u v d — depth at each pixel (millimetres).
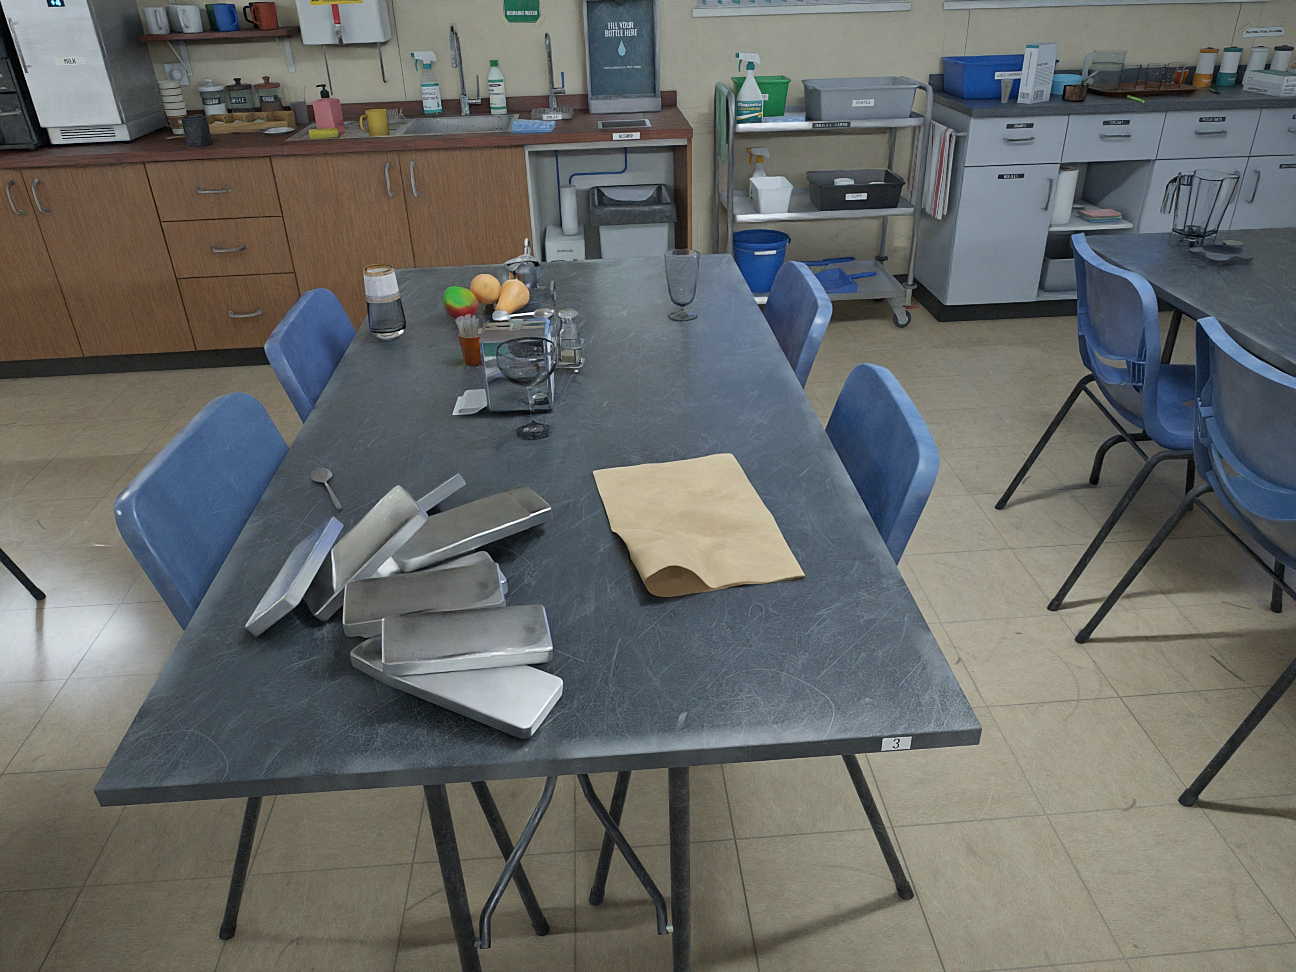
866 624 1118
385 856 1742
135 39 3616
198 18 3581
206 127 3443
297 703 1025
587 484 1434
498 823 1472
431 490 1331
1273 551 1743
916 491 1272
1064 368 3659
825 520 1325
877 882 1665
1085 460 3003
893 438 1467
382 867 1720
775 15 3893
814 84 3855
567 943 1577
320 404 1723
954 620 2308
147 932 1614
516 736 966
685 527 1307
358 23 3633
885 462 1481
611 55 3884
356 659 1062
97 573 2590
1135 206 3922
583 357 1890
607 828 1270
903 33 3961
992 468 2974
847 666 1054
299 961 1560
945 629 2278
